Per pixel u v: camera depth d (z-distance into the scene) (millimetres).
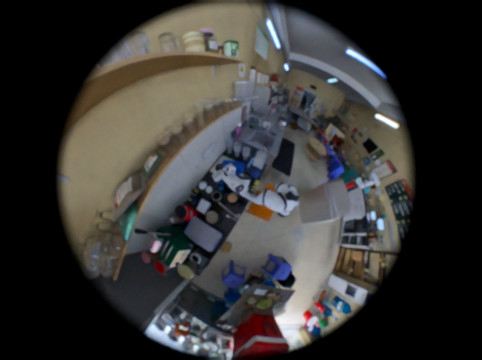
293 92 3577
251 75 680
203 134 754
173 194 724
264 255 1220
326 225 1305
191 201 956
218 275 1004
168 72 153
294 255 1126
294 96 3815
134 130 206
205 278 938
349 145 1630
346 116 1594
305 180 1916
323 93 2164
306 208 1332
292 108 2730
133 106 135
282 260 1115
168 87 223
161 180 536
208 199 995
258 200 608
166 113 333
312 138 2203
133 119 171
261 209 1642
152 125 295
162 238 430
